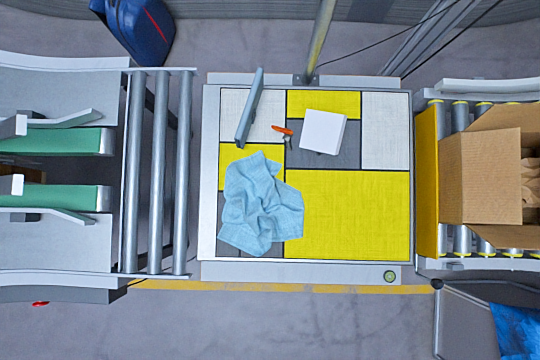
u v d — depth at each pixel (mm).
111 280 806
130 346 1609
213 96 825
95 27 1705
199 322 1617
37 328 1613
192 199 1652
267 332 1614
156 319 1617
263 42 1699
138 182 826
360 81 930
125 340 1610
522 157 801
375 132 819
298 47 1698
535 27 1704
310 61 735
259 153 805
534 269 805
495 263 809
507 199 610
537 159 734
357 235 804
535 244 566
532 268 806
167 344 1610
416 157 882
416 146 883
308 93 824
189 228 1643
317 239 803
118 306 1620
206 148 817
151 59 1561
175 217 814
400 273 898
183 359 1606
